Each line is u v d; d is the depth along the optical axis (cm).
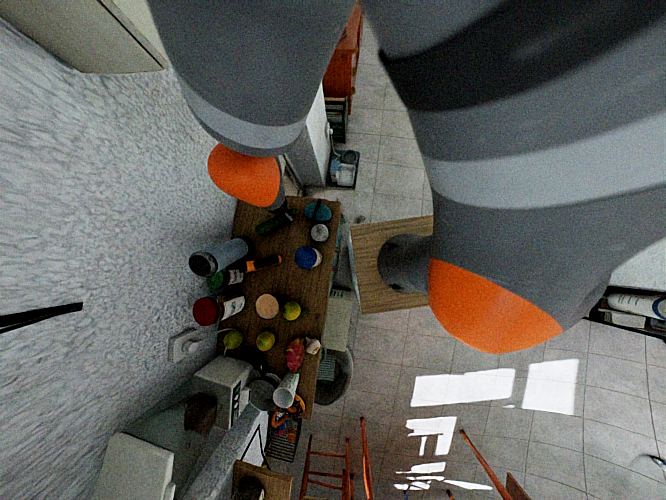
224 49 7.7
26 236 18.9
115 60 18.6
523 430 117.9
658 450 110.5
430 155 9.0
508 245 8.9
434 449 123.3
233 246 48.4
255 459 61.5
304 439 132.9
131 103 26.4
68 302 22.6
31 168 18.7
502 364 123.4
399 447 126.0
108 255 27.2
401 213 138.2
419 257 35.3
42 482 23.5
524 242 8.1
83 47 17.8
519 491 82.3
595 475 112.0
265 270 60.5
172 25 7.0
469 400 123.9
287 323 58.7
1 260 18.0
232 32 7.3
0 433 20.1
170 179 37.3
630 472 110.8
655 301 83.3
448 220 12.0
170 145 35.5
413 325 132.0
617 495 110.7
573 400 115.9
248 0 6.7
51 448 23.3
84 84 21.3
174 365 43.4
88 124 22.1
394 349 132.0
